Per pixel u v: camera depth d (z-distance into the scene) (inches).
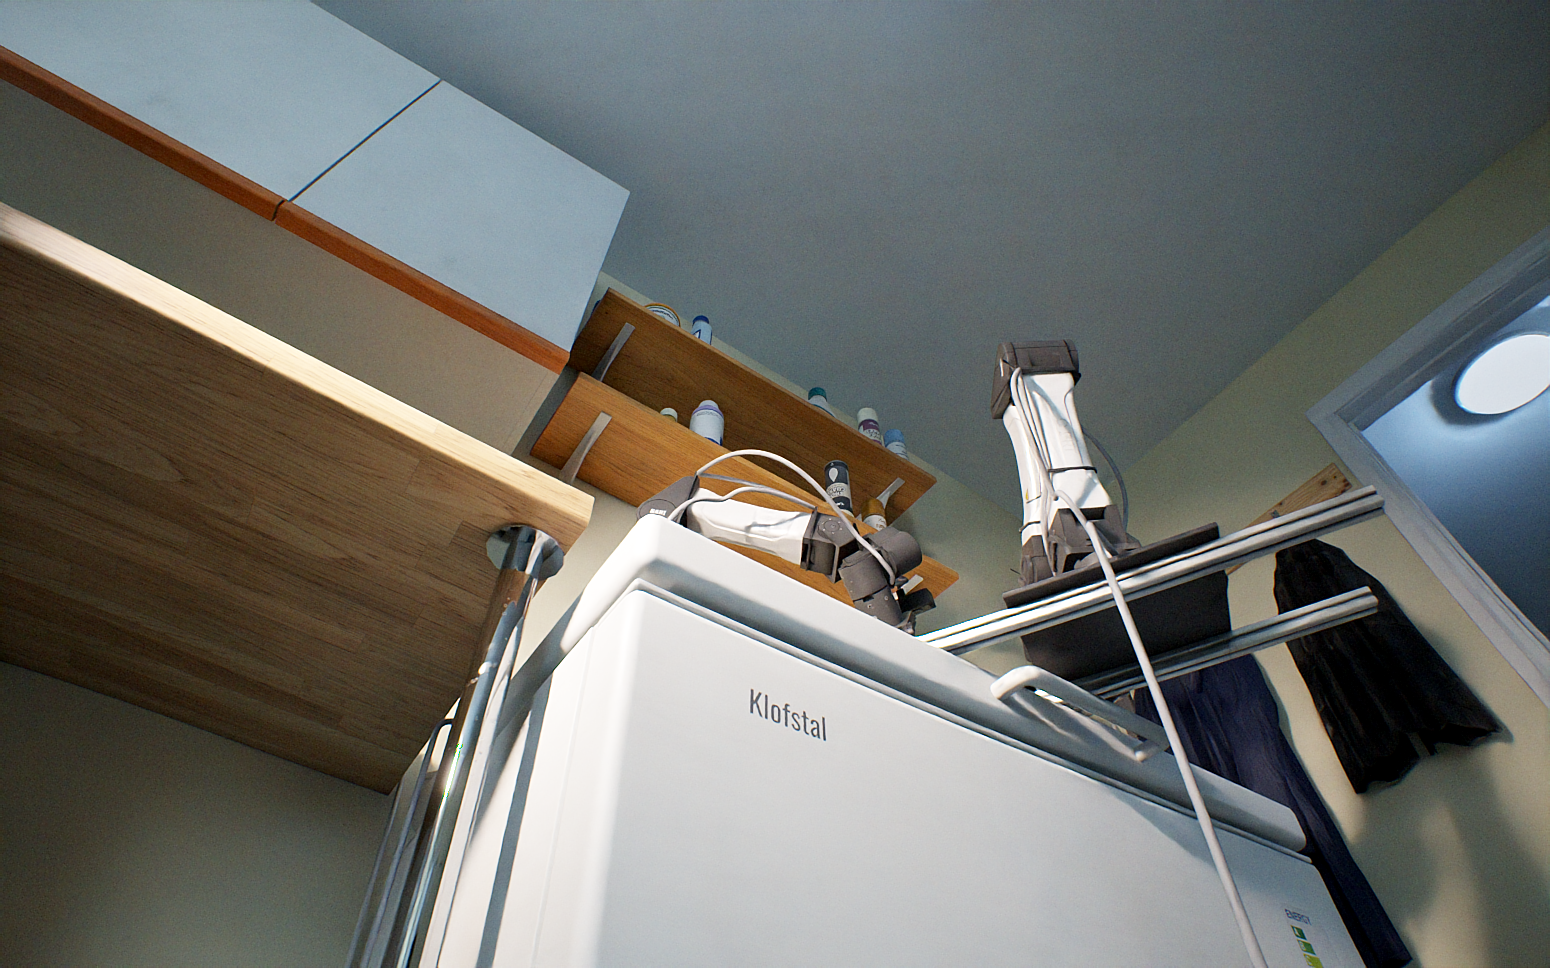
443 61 69.68
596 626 23.20
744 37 69.01
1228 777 66.93
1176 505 92.19
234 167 41.87
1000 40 68.88
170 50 44.93
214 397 22.27
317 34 56.64
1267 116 72.37
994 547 96.86
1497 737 55.09
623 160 76.33
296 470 24.12
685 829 17.46
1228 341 89.07
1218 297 85.41
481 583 27.43
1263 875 31.43
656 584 22.77
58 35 40.00
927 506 93.22
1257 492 83.16
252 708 33.09
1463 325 71.28
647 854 16.49
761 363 91.53
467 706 21.02
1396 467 101.45
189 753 33.50
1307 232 80.05
